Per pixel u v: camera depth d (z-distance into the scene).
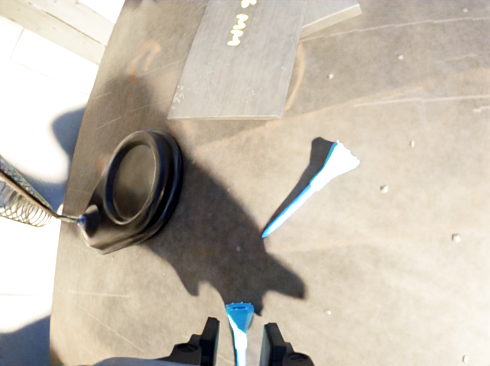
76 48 0.462
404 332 0.138
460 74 0.148
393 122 0.168
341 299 0.162
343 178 0.179
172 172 0.255
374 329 0.147
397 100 0.169
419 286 0.140
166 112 0.294
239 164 0.226
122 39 0.416
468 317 0.121
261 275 0.195
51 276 0.454
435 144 0.151
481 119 0.138
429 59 0.161
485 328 0.115
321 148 0.191
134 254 0.273
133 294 0.263
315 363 0.160
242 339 0.180
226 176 0.230
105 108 0.382
